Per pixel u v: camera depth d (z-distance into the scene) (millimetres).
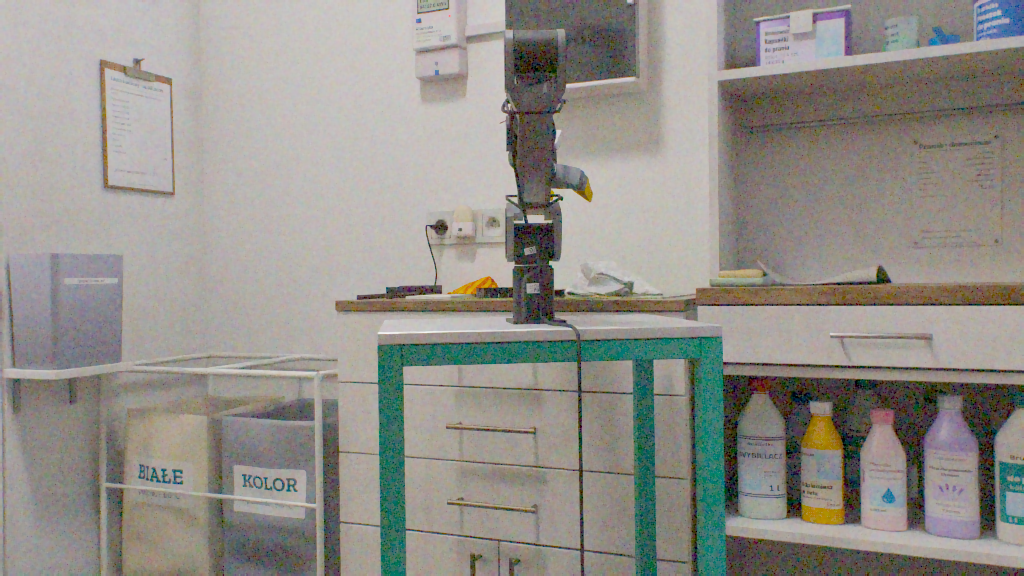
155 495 2047
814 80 1669
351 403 1843
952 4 1691
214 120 2436
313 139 2304
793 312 1481
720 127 1680
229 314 2428
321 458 1844
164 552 2045
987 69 1612
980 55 1506
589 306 1622
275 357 2326
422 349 1131
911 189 1722
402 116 2194
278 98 2347
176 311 2358
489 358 1142
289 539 1911
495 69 2089
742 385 1861
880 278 1680
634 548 1600
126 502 2101
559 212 1289
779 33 1666
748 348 1512
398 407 1127
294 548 1910
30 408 1964
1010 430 1434
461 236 2096
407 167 2191
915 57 1517
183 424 2021
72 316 1889
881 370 1446
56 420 2023
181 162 2380
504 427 1664
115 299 1991
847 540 1472
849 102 1767
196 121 2433
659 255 1936
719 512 1181
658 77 1930
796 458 1719
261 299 2383
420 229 2179
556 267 2035
